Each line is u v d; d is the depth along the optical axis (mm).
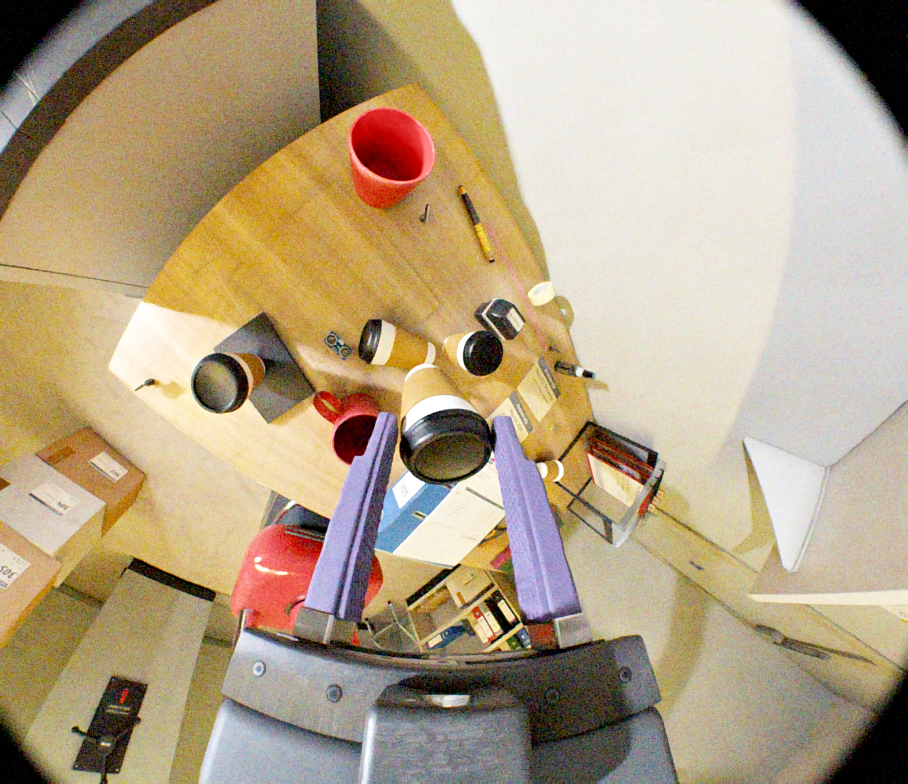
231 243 194
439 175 265
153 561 765
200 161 131
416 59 152
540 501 92
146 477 680
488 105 184
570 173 210
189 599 825
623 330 364
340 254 262
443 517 409
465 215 306
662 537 849
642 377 402
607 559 1396
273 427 301
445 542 444
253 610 304
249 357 215
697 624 683
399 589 1828
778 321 115
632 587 1134
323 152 193
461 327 377
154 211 128
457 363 323
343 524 82
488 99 175
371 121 148
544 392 524
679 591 892
